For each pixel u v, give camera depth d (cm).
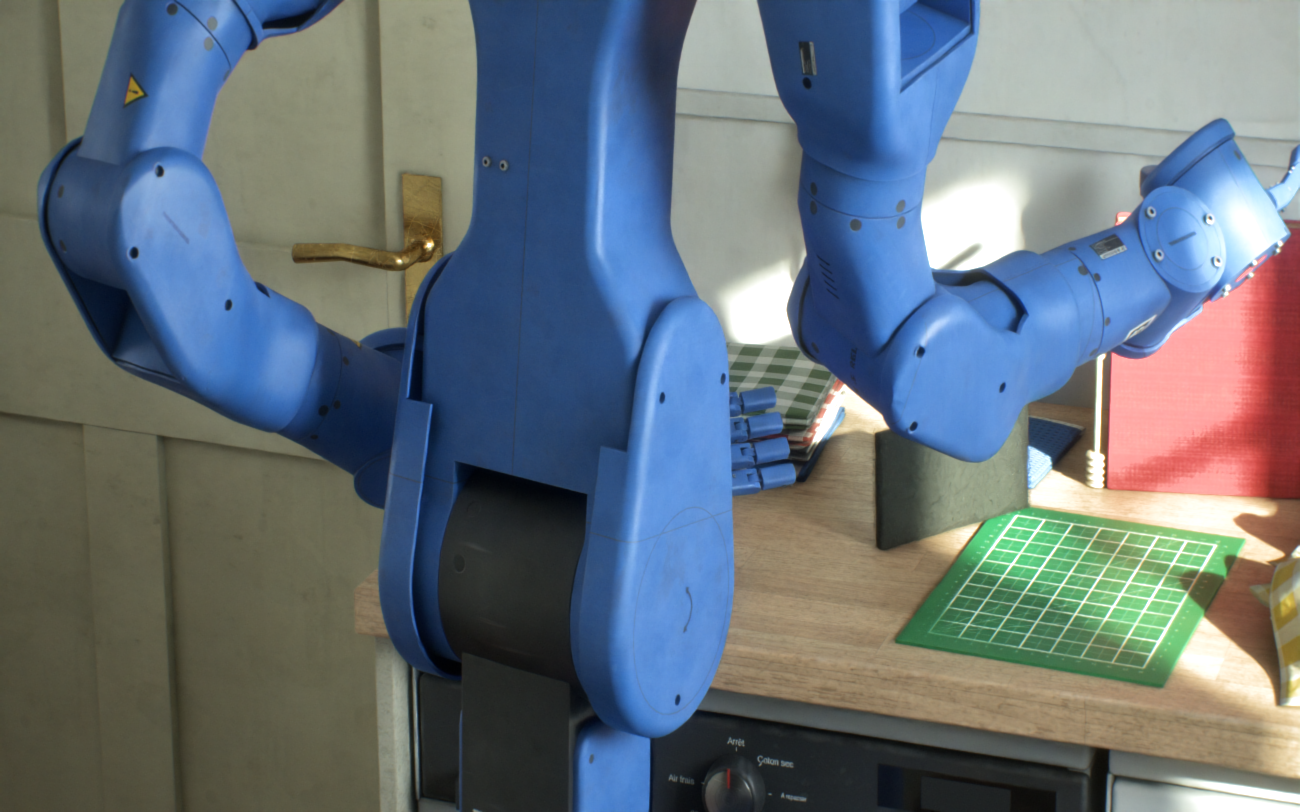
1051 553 265.4
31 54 318.1
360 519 316.4
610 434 215.4
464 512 223.2
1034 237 299.8
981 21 296.4
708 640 223.9
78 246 220.3
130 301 228.2
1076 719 241.0
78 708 336.0
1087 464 285.0
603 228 214.8
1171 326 238.3
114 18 311.7
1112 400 277.0
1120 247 232.8
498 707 224.4
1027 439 272.9
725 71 306.7
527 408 219.1
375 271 307.2
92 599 331.8
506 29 216.2
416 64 299.9
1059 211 298.3
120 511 325.9
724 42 306.0
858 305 214.1
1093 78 293.9
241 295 222.0
